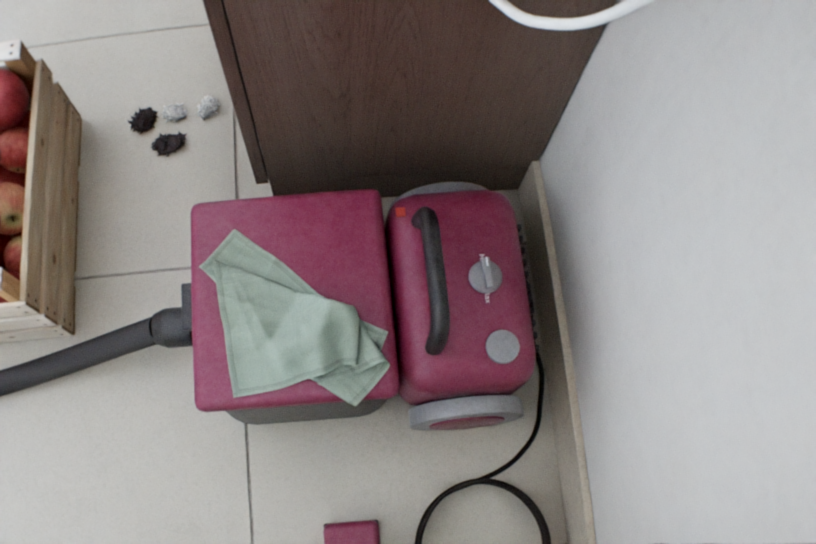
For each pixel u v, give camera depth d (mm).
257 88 741
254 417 865
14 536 934
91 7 1126
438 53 704
